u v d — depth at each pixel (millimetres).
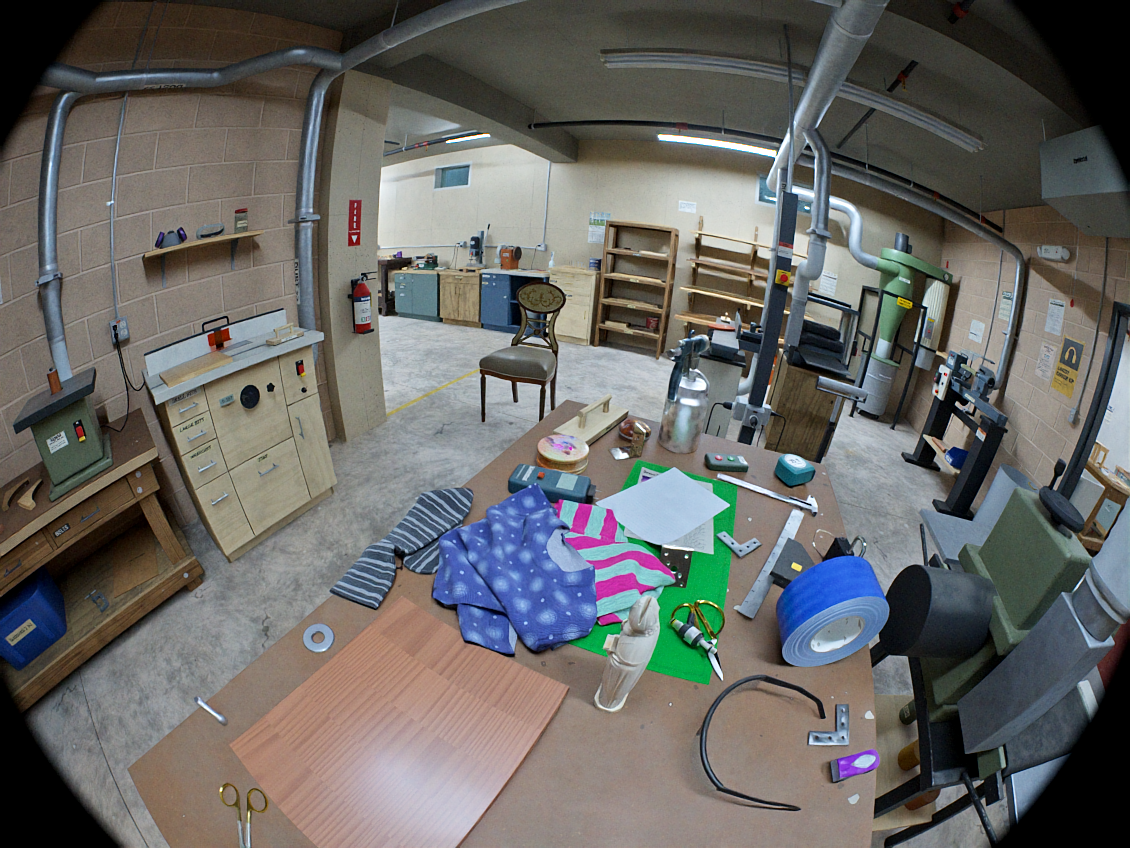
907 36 432
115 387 869
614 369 4111
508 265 5008
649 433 850
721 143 2799
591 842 173
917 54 490
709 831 170
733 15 1037
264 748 180
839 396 1786
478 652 357
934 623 278
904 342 3395
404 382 3380
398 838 146
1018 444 1366
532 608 412
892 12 365
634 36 1519
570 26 1474
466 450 2414
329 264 1866
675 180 4032
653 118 3074
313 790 162
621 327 4700
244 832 89
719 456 783
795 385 2352
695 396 776
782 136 2610
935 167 1584
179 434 922
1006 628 185
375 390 2509
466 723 275
